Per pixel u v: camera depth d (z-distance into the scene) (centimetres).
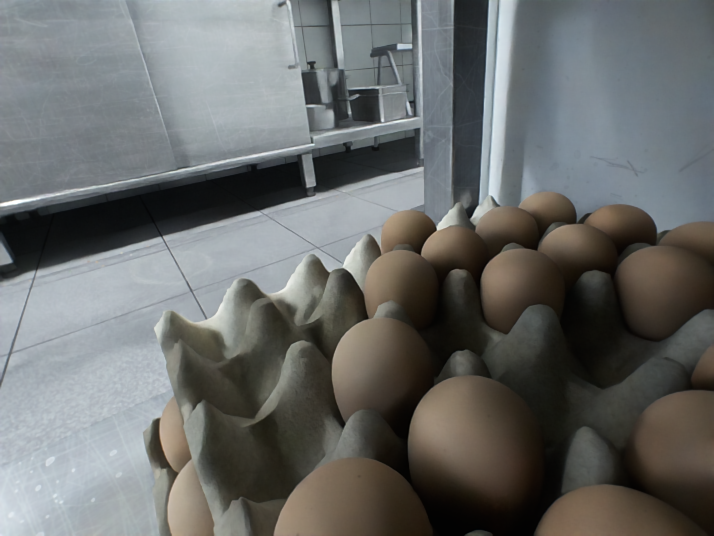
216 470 13.7
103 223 127.1
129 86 92.3
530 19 31.7
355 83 199.0
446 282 20.7
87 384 54.9
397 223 25.9
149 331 65.8
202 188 159.9
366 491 9.1
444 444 10.6
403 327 15.0
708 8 22.9
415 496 9.7
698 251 19.7
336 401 15.6
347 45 189.8
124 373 56.3
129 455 23.3
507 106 36.0
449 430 10.7
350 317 21.7
